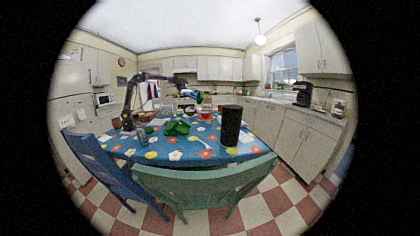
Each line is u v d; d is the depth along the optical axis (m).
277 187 0.600
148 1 0.542
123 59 1.716
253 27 1.264
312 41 0.363
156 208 0.327
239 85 2.901
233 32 1.608
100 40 0.789
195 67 2.356
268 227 0.256
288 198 0.427
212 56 2.549
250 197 0.590
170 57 2.472
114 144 0.345
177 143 0.411
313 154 0.449
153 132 0.520
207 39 2.034
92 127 0.675
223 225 0.378
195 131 0.542
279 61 2.296
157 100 1.144
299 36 0.508
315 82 0.638
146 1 0.528
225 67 2.396
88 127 0.608
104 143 0.332
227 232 0.314
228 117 0.331
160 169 0.146
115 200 0.408
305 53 0.541
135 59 2.275
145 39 1.616
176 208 0.295
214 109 1.188
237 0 0.644
